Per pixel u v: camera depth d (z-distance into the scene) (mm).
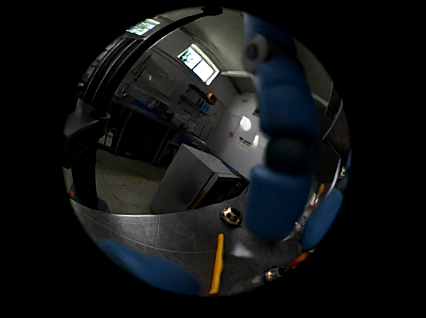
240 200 399
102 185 683
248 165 2622
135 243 64
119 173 1079
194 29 1028
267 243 169
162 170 1991
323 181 2604
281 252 122
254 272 64
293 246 143
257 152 2560
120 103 978
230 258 105
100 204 364
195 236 135
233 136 3086
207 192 663
